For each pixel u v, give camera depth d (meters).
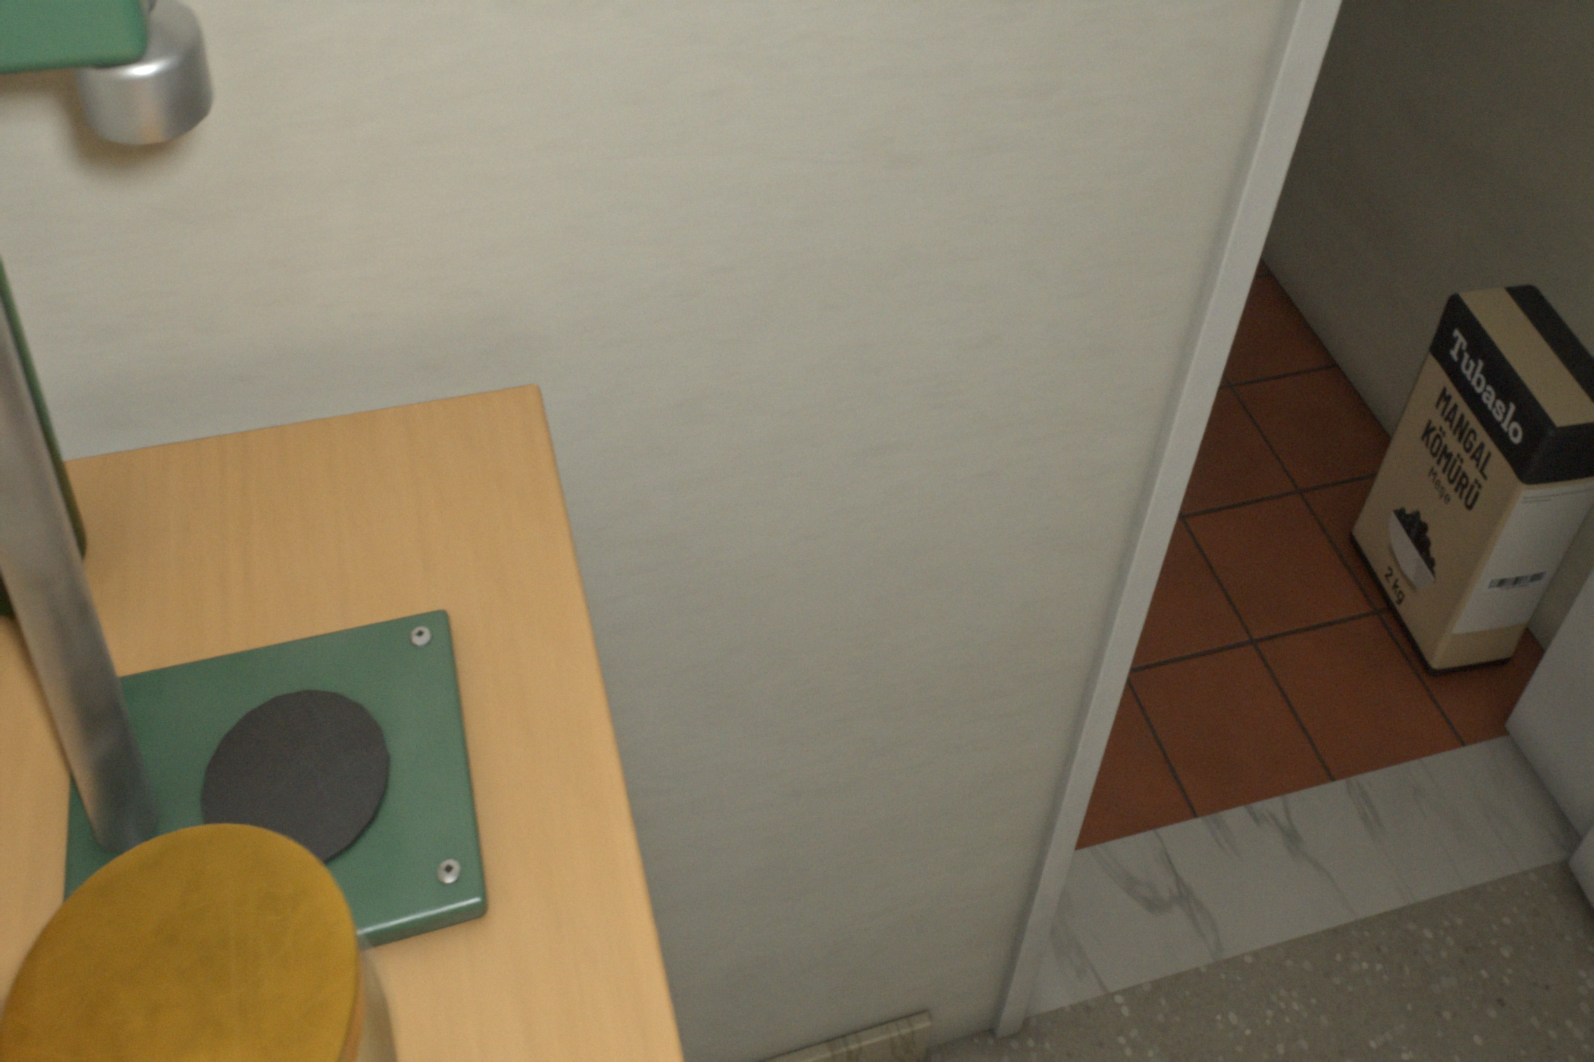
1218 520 2.079
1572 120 1.826
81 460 0.748
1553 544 1.806
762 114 0.810
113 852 0.600
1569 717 1.780
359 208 0.768
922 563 1.083
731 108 0.801
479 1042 0.573
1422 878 1.736
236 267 0.767
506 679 0.682
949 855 1.341
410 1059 0.567
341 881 0.598
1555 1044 1.619
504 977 0.591
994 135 0.868
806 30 0.787
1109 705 1.252
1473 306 1.806
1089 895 1.686
